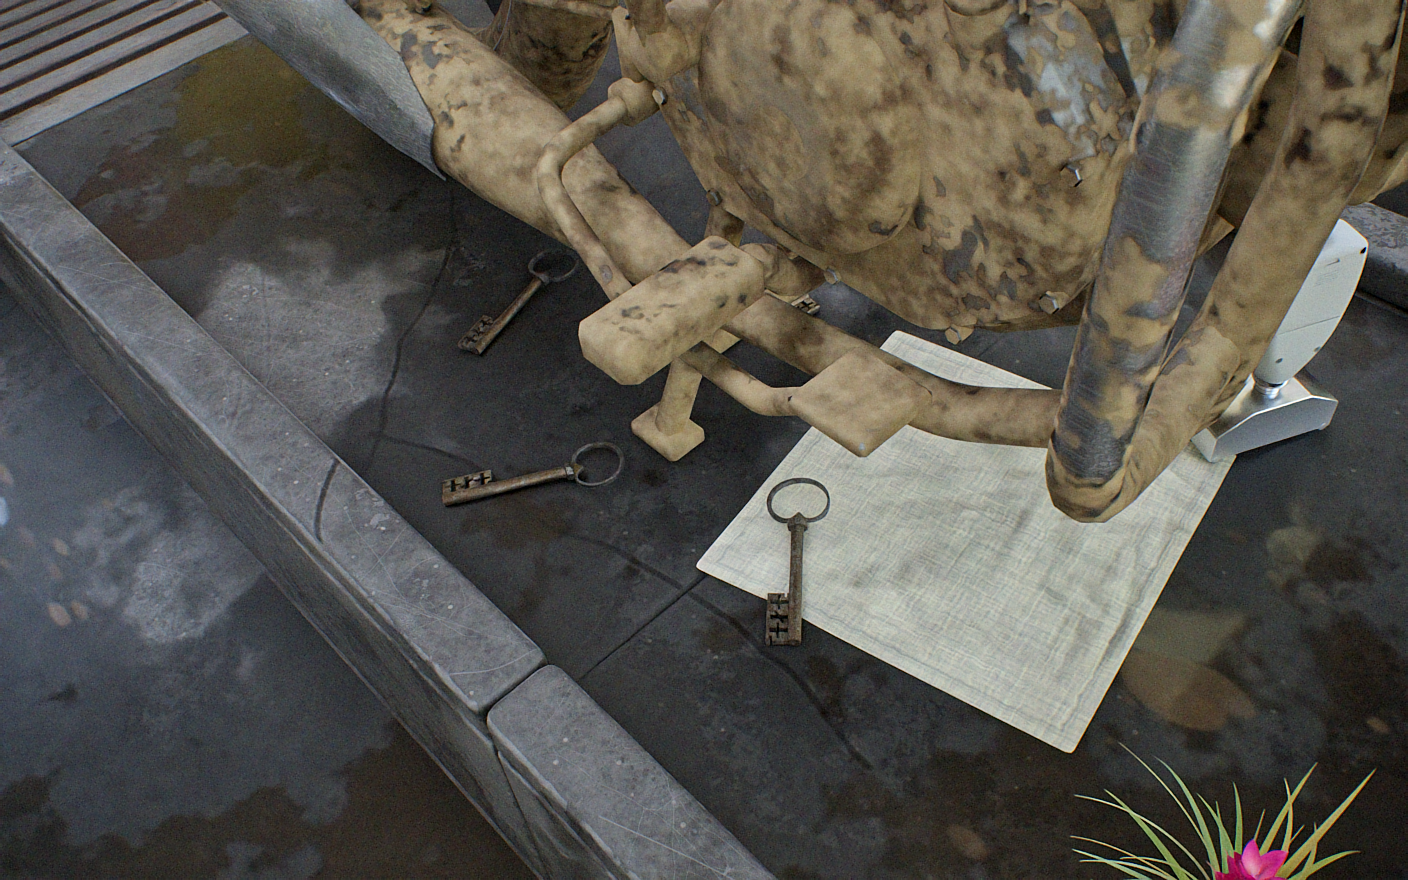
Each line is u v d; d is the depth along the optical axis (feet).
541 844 2.990
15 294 5.100
